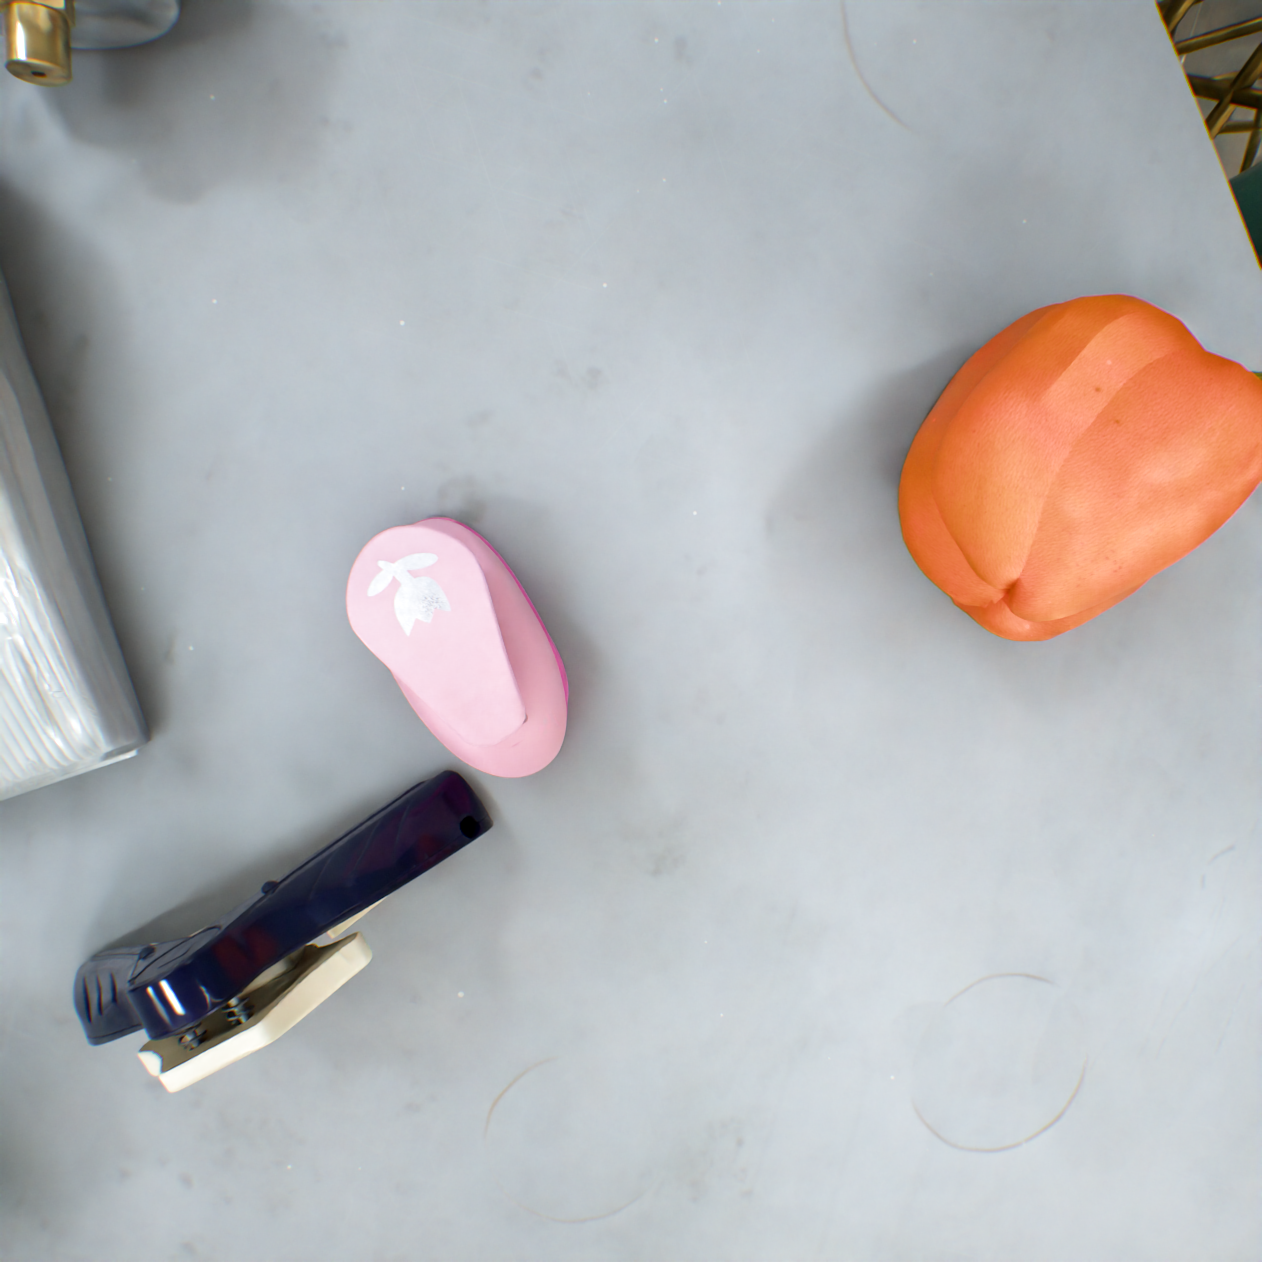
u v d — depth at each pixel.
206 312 0.231
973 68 0.249
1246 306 0.265
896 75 0.246
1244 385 0.191
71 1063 0.244
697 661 0.255
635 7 0.236
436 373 0.239
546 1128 0.262
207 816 0.242
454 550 0.192
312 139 0.230
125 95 0.223
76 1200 0.247
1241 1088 0.290
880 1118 0.274
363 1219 0.258
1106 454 0.188
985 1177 0.281
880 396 0.254
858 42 0.244
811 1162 0.273
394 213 0.234
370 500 0.240
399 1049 0.255
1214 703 0.275
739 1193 0.271
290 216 0.231
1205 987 0.284
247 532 0.237
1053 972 0.277
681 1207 0.269
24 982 0.240
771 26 0.241
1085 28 0.251
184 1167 0.250
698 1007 0.264
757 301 0.247
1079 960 0.278
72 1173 0.247
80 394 0.229
